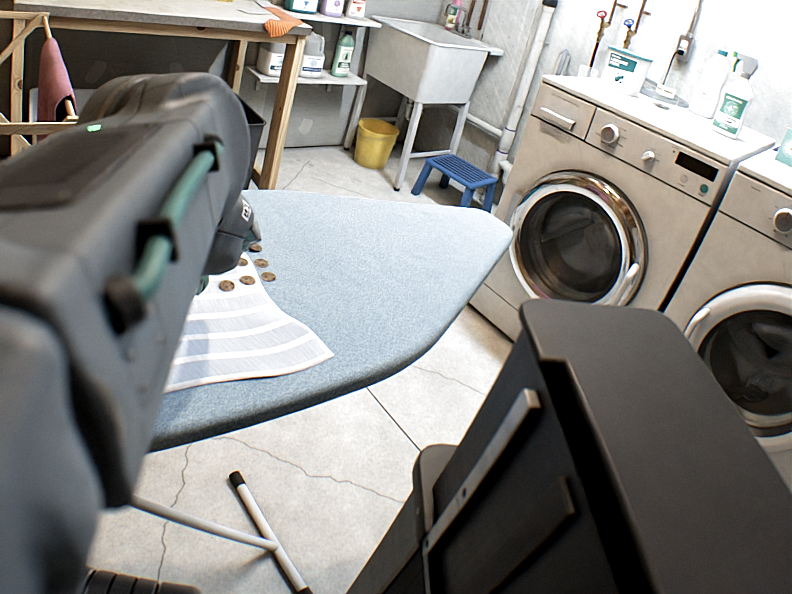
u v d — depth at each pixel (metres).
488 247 0.759
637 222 1.396
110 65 2.297
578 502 0.133
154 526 0.865
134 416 0.088
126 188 0.123
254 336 0.484
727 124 1.450
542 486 0.157
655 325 0.227
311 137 3.120
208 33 1.864
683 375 0.190
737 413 0.166
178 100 0.243
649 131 1.397
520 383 0.204
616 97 1.633
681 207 1.305
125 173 0.135
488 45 2.929
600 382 0.183
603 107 1.527
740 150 1.313
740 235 1.158
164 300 0.130
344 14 2.879
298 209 0.752
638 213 1.413
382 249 0.697
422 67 2.653
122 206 0.115
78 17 1.552
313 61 2.699
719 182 1.216
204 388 0.406
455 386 1.516
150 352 0.111
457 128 2.969
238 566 0.824
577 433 0.262
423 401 1.432
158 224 0.119
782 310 1.005
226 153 0.274
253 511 0.953
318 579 0.831
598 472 0.243
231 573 0.803
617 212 1.425
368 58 3.033
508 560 0.150
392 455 1.215
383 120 3.317
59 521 0.051
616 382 0.184
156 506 0.609
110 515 0.855
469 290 0.645
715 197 1.228
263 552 0.872
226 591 0.759
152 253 0.111
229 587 0.770
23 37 1.290
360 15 2.816
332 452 1.191
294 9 2.563
